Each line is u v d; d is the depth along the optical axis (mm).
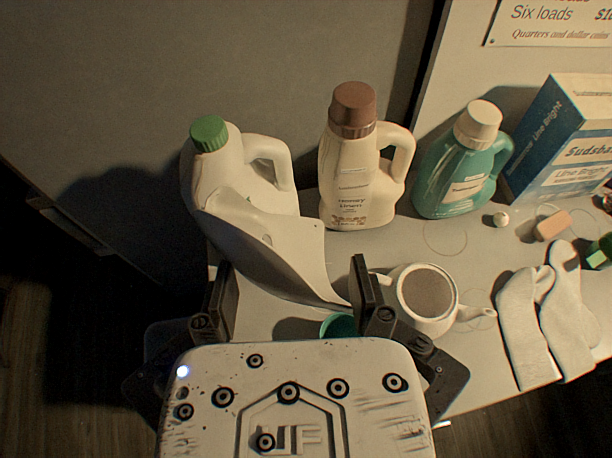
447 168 479
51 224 1740
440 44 424
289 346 127
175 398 111
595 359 460
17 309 1494
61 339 1413
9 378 1319
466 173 474
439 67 461
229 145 375
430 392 128
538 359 466
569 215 595
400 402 107
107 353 1378
